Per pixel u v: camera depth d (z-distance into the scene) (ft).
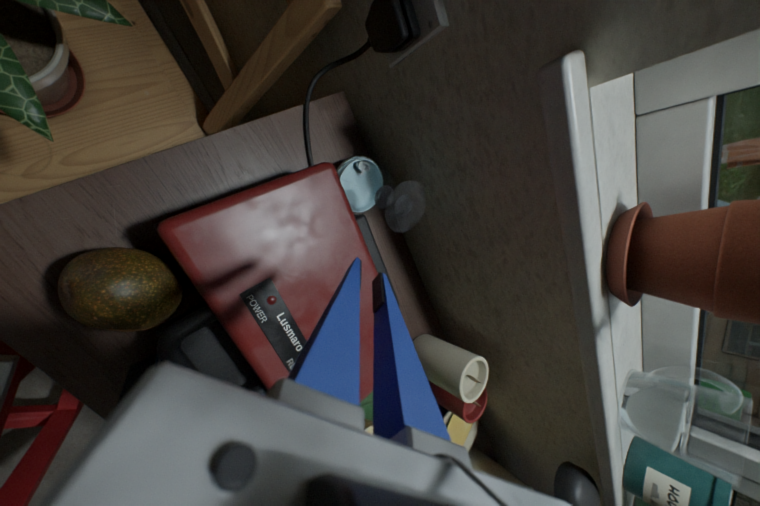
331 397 0.261
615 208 0.937
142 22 1.724
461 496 0.209
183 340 0.876
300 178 0.890
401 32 0.886
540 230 1.037
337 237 0.986
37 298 0.790
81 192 0.821
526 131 0.884
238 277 0.808
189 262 0.736
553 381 1.458
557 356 1.336
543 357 1.410
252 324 0.844
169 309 0.820
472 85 0.924
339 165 1.305
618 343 1.129
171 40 2.602
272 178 1.134
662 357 1.357
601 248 0.893
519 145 0.923
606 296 0.974
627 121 0.923
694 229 0.774
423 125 1.152
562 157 0.749
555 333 1.264
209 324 0.915
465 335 1.833
